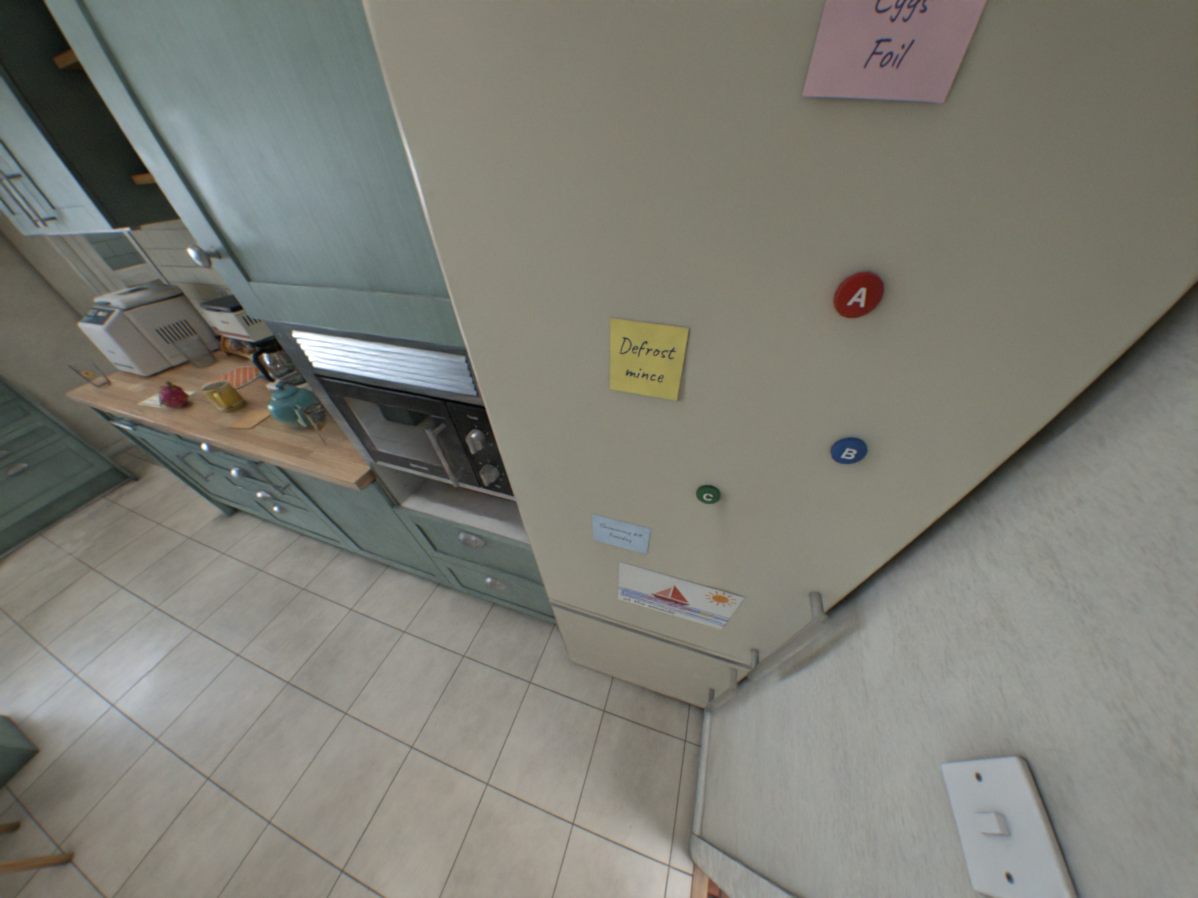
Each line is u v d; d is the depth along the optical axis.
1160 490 0.187
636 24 0.173
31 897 0.797
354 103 0.316
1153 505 0.189
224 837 0.946
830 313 0.244
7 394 1.515
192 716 1.169
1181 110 0.131
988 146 0.164
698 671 0.925
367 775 1.080
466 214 0.272
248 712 1.191
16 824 0.894
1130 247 0.169
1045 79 0.142
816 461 0.338
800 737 0.553
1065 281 0.189
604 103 0.201
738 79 0.177
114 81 0.348
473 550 1.068
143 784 1.017
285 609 1.485
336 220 0.413
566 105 0.206
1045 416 0.243
